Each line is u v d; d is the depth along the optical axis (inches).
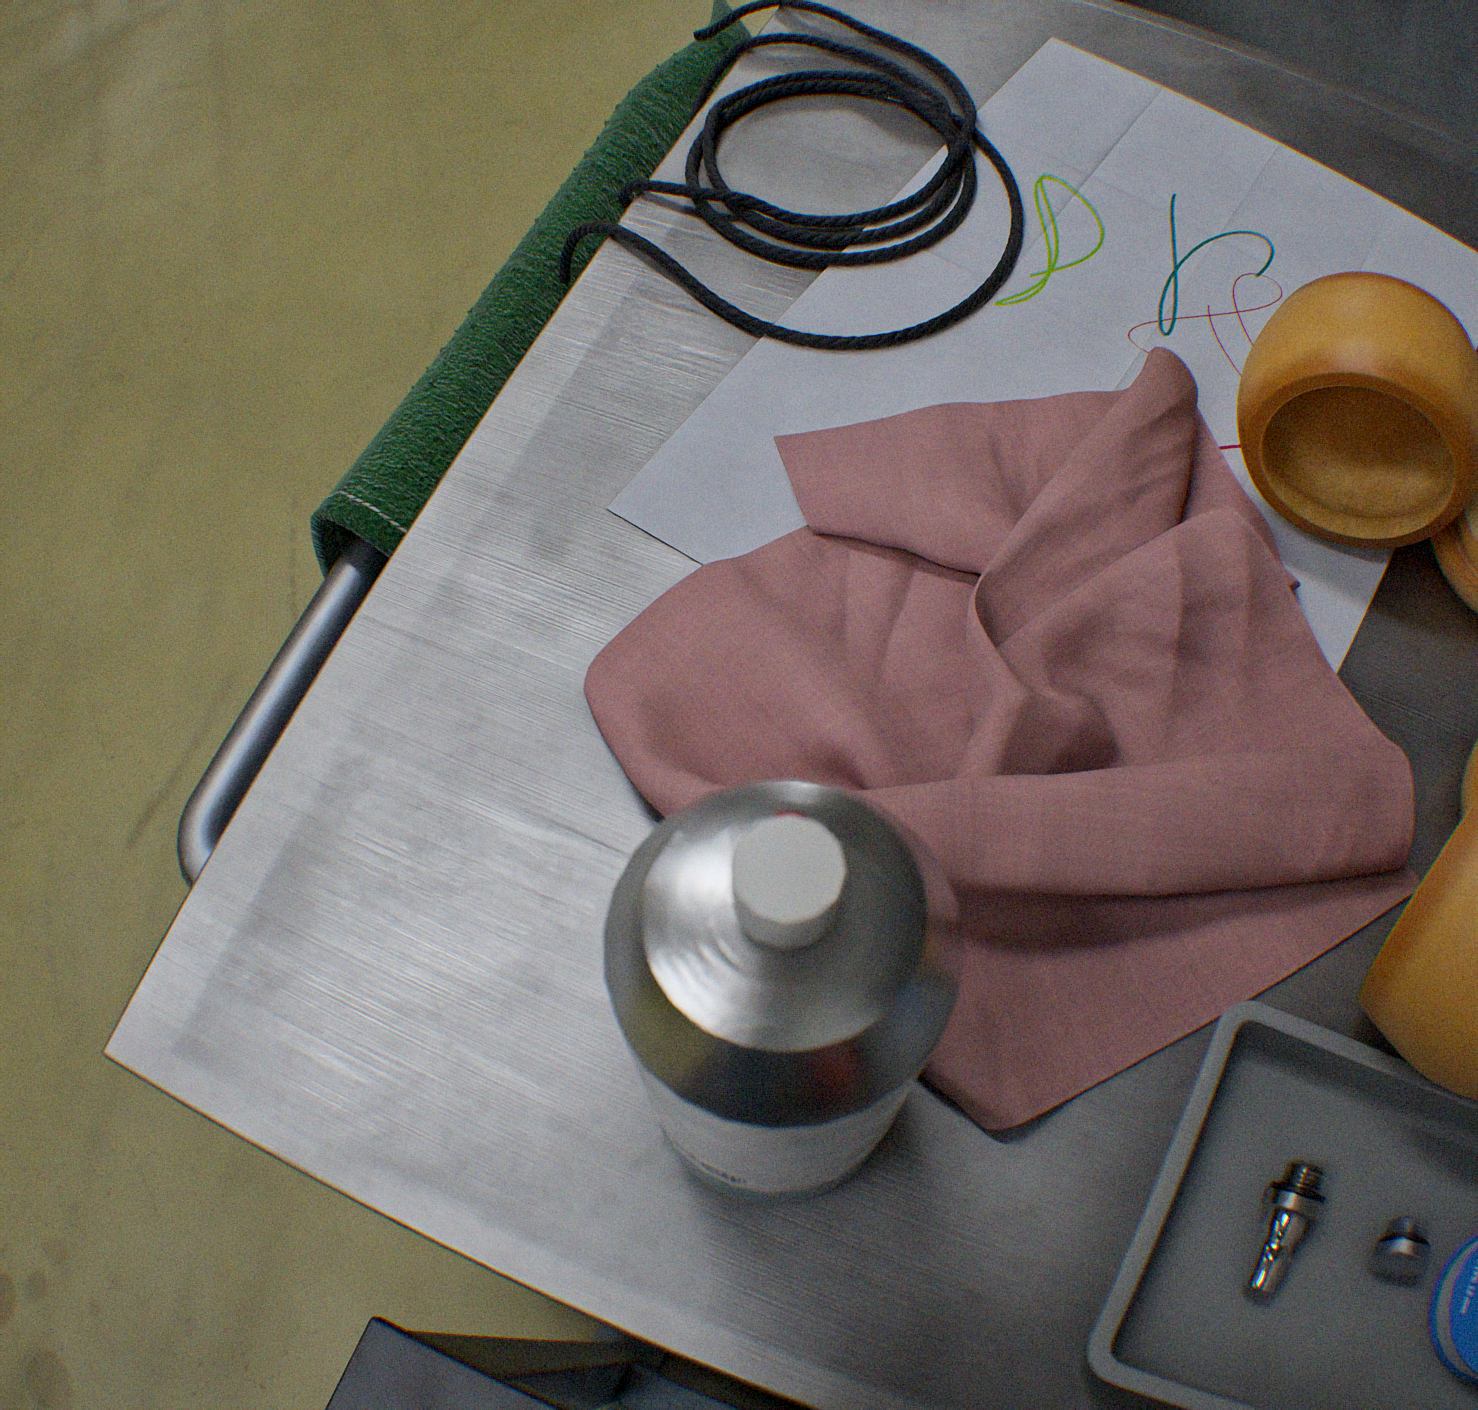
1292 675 17.05
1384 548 17.26
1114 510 17.30
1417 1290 13.39
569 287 23.65
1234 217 21.06
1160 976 15.38
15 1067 49.06
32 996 50.47
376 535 20.92
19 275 69.34
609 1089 15.04
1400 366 15.12
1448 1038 12.65
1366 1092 14.46
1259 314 20.04
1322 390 17.70
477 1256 14.18
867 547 18.10
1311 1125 14.43
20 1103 48.38
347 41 77.45
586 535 18.38
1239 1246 13.84
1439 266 20.67
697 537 18.28
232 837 16.49
